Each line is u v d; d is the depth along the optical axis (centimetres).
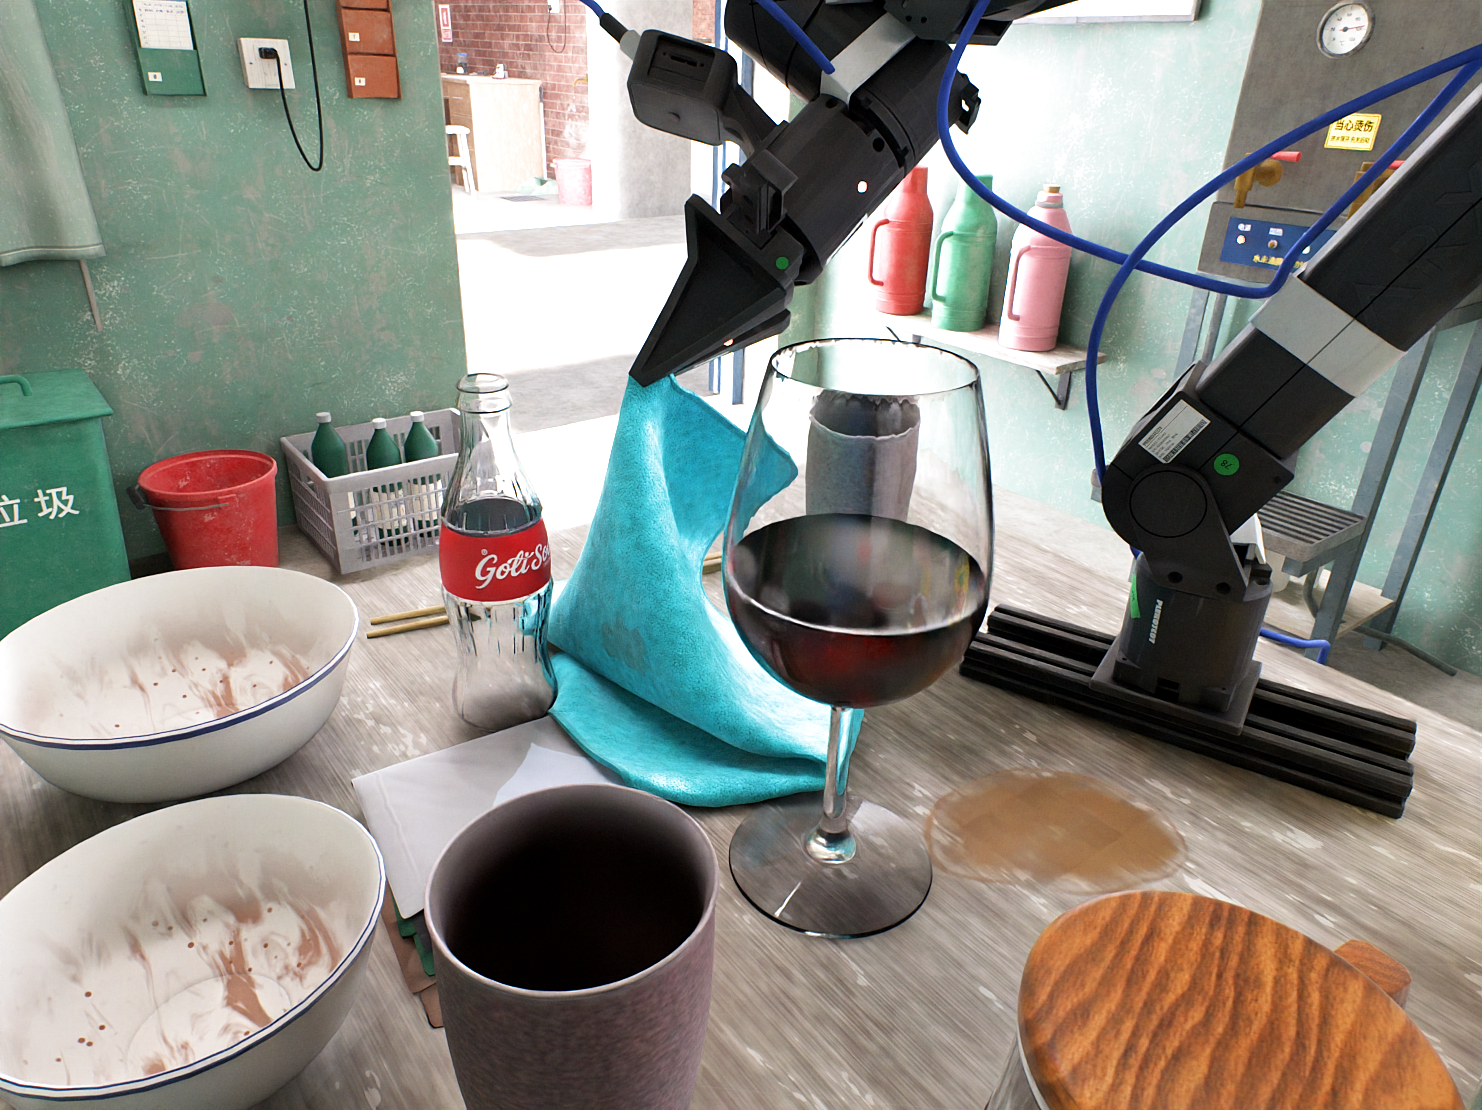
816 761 46.9
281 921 38.3
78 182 190.6
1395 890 43.5
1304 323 42.4
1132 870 43.8
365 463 248.8
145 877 37.2
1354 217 43.0
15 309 199.1
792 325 318.6
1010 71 247.6
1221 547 46.0
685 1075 29.2
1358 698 56.4
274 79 207.7
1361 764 47.8
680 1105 29.8
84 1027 34.4
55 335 204.3
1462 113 38.5
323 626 52.1
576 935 34.2
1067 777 49.4
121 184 202.0
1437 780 50.2
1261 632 58.1
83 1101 27.9
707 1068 34.9
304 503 233.0
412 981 37.5
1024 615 59.4
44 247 190.3
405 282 241.3
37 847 43.5
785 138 47.5
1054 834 45.7
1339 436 208.8
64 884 35.3
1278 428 44.5
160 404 219.7
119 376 213.3
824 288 316.5
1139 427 49.6
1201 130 215.7
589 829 32.5
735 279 47.9
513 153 791.6
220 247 215.8
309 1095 33.7
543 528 48.4
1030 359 239.7
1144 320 235.6
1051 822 46.4
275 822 38.3
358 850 36.6
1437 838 46.5
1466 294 40.1
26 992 33.5
